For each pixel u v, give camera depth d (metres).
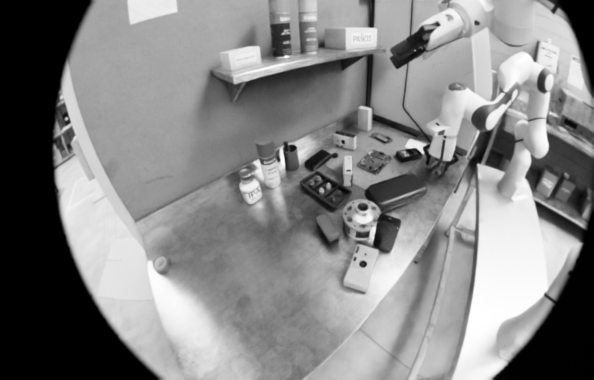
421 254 1.275
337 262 0.537
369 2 0.997
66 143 2.715
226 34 0.599
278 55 0.630
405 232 0.604
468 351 0.389
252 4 0.615
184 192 0.676
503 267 0.597
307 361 0.327
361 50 0.763
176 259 0.515
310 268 0.523
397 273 0.495
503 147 2.037
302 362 0.324
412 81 1.027
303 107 0.953
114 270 1.111
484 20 0.339
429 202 0.699
